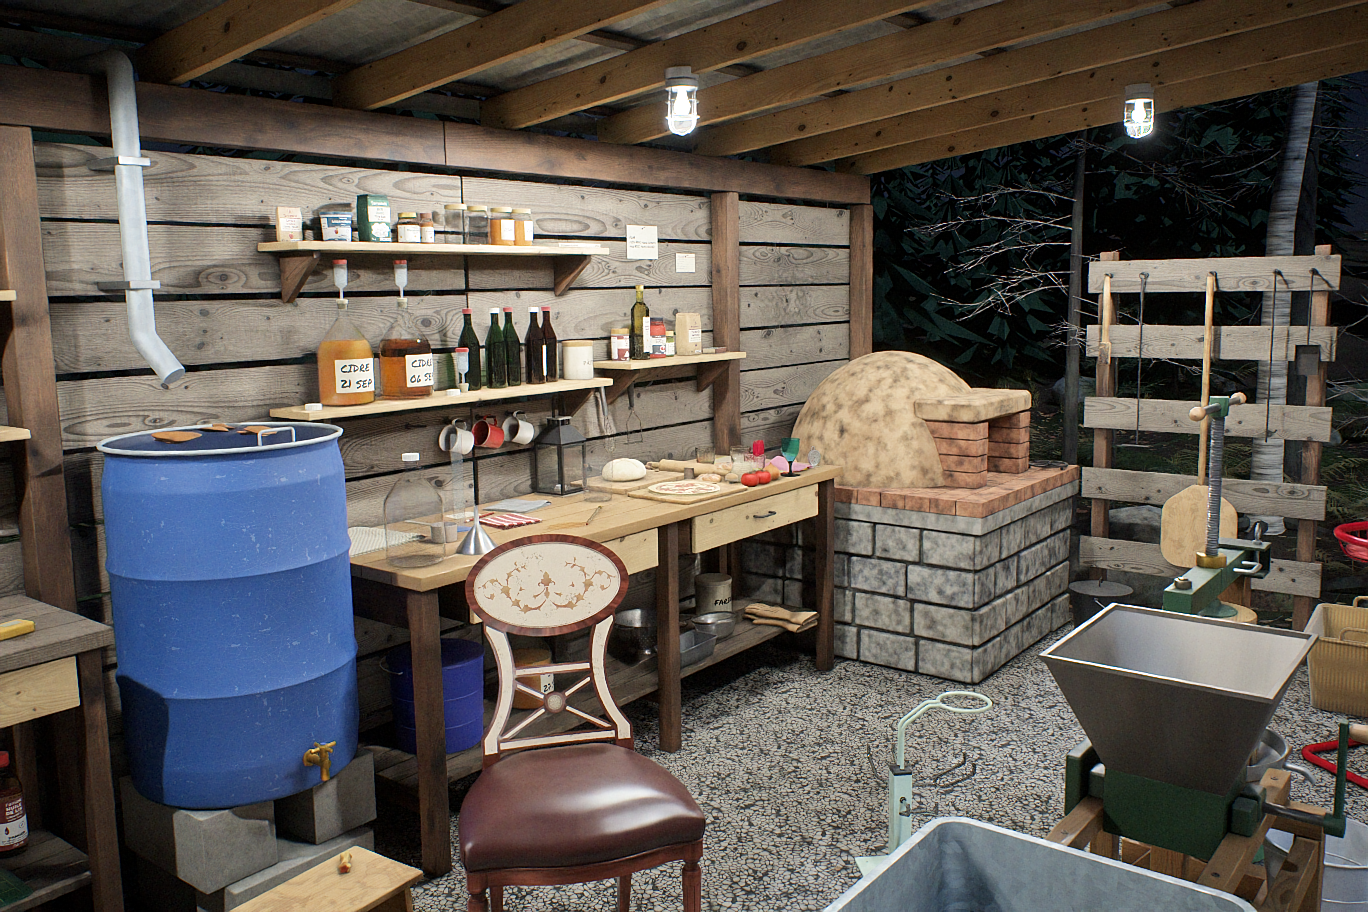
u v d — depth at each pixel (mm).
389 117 3468
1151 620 2113
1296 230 7819
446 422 3835
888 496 4654
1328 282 4469
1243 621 2629
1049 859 1707
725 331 4939
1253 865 2985
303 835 2965
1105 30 3794
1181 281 4803
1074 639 1981
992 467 5125
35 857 2672
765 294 5290
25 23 2760
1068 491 5164
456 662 3356
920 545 4616
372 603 3169
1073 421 6300
